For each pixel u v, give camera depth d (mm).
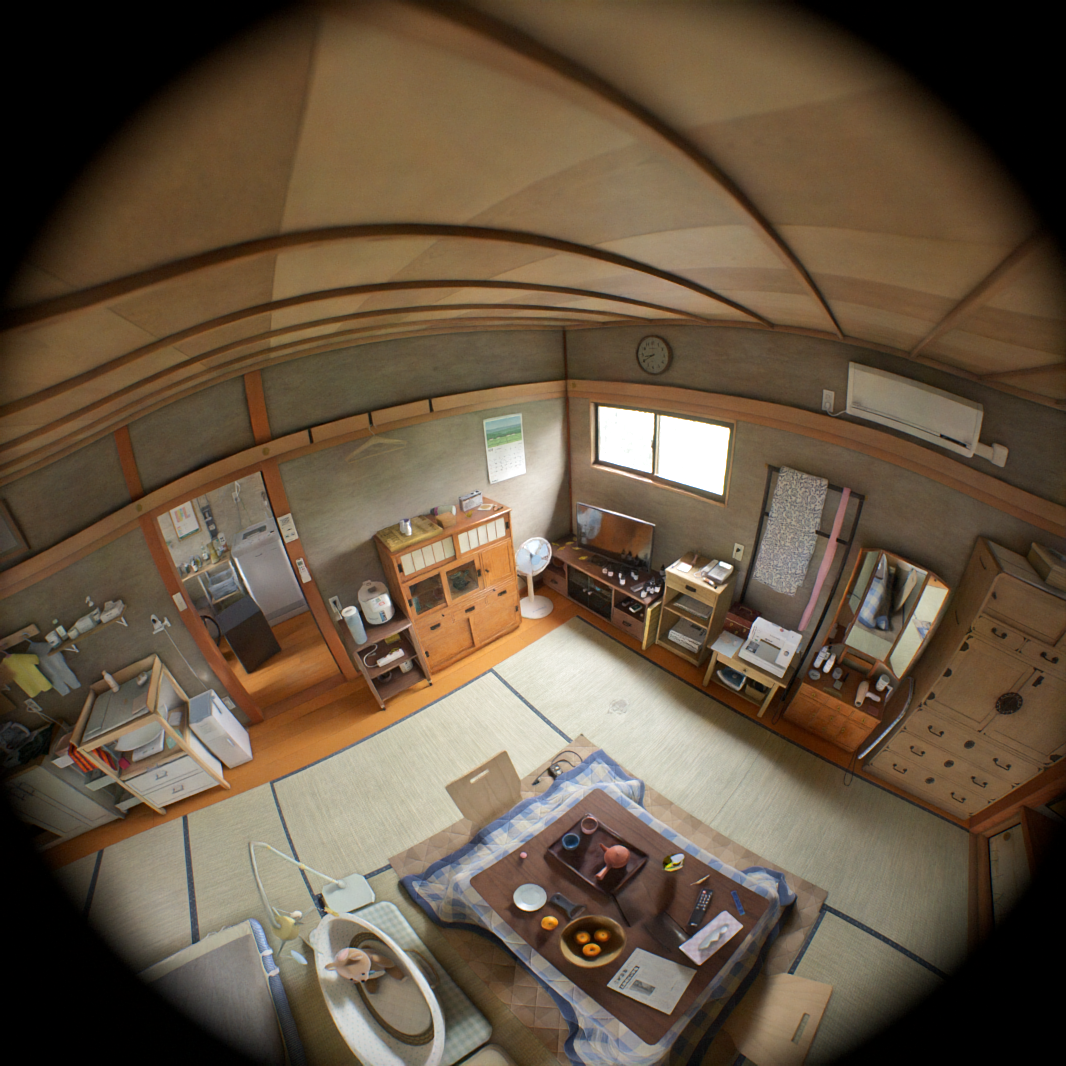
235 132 84
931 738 991
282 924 462
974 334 373
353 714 2265
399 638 2510
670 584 2516
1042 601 483
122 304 202
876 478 1454
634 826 1236
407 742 2095
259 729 1988
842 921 638
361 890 1103
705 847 1337
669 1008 434
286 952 630
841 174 156
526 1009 605
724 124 151
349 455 2033
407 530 2227
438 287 893
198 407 1305
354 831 1458
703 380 2131
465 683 2578
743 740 1923
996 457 737
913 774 1069
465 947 906
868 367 1158
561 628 3087
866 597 1575
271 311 618
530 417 2948
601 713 2288
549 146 240
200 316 445
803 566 1924
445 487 2655
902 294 412
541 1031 505
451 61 91
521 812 1611
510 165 284
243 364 1333
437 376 2302
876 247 280
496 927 846
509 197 388
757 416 1933
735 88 99
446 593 2475
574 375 2967
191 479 1377
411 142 194
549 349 2821
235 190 152
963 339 448
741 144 176
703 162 227
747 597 2433
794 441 1811
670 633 2765
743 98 107
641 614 2787
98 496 916
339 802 1617
